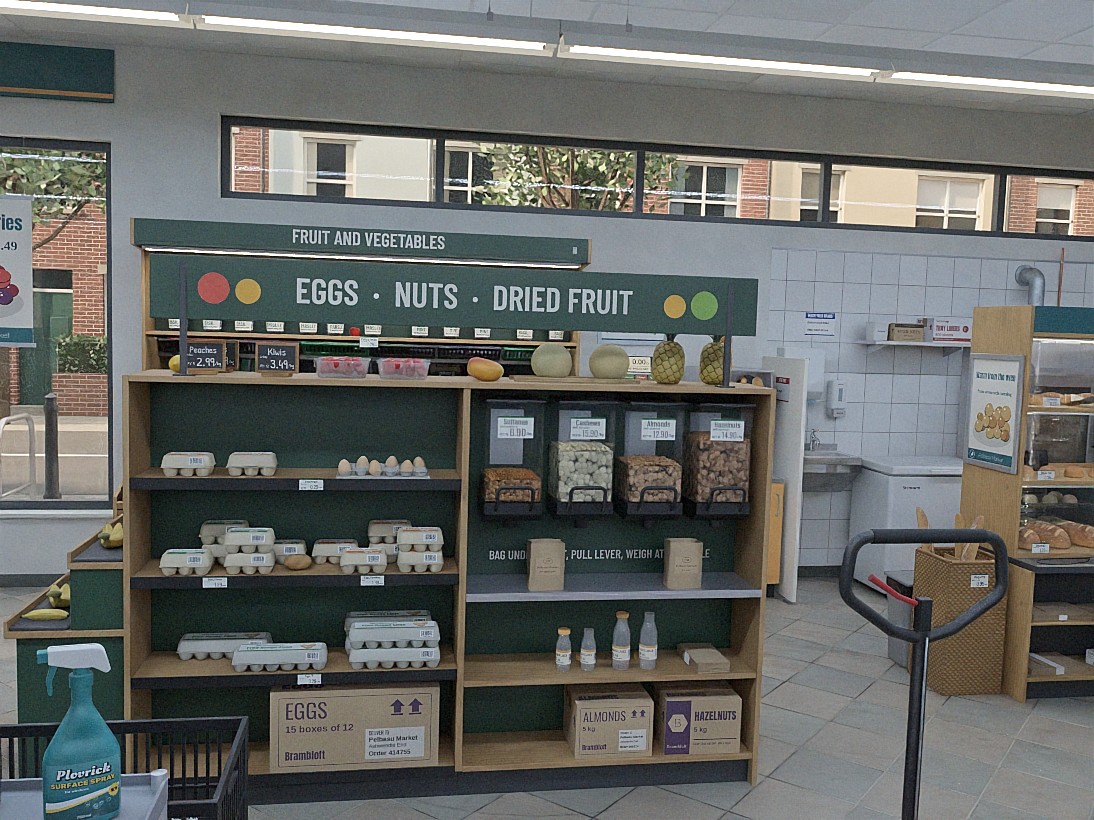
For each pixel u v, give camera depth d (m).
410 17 4.080
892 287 6.499
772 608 5.796
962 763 3.733
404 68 5.858
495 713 3.596
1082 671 4.460
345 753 3.251
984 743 3.927
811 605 5.888
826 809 3.335
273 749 3.207
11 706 3.999
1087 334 4.411
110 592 3.085
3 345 5.668
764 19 4.786
